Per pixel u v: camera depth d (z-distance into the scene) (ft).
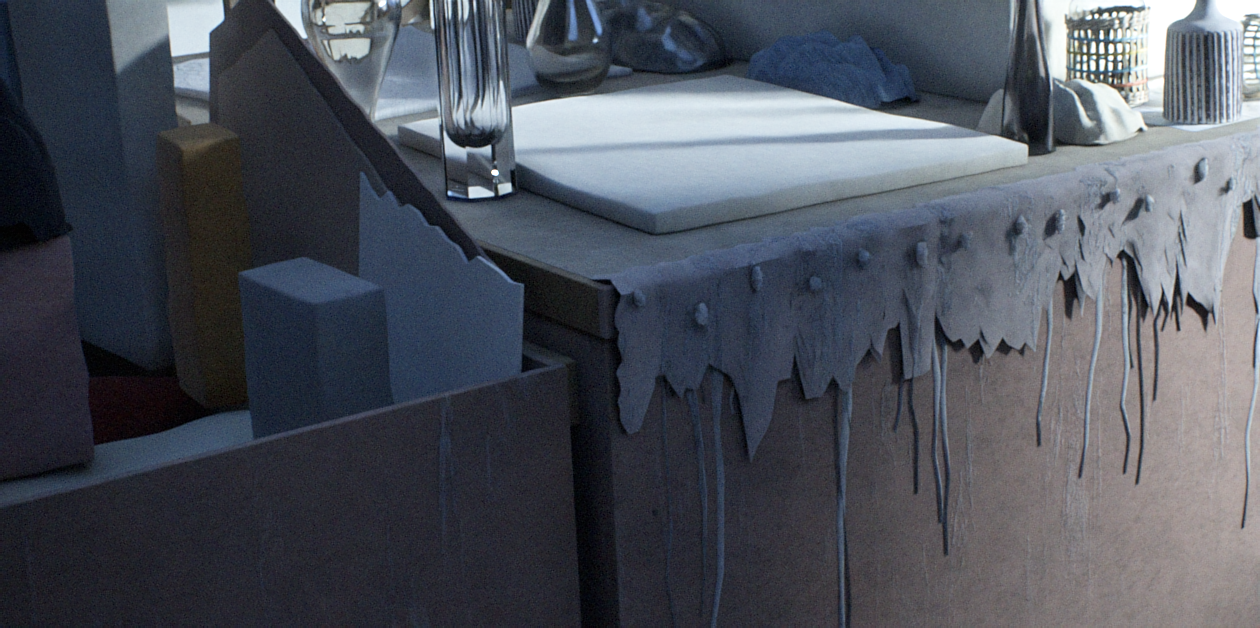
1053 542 8.079
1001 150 7.897
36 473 7.275
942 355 7.516
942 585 7.774
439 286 7.151
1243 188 8.231
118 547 5.954
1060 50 9.146
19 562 5.792
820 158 7.881
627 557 6.883
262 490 6.180
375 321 6.856
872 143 8.043
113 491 5.908
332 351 6.782
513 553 6.754
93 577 5.929
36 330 7.115
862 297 7.182
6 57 8.718
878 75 9.129
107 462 7.457
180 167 7.530
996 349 7.670
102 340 8.554
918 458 7.559
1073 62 8.855
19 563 5.793
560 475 6.795
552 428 6.736
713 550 7.092
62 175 8.502
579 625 6.972
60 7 8.171
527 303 6.973
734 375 6.944
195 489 6.054
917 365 7.418
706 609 7.130
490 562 6.709
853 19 9.705
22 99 8.784
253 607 6.247
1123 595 8.390
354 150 7.586
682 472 6.940
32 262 7.058
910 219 7.234
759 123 8.543
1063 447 7.995
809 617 7.417
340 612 6.425
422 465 6.482
